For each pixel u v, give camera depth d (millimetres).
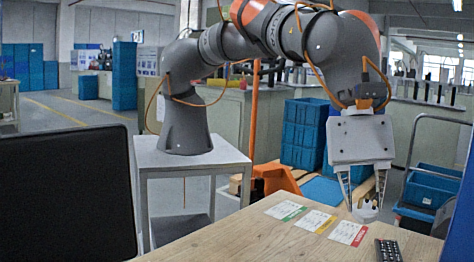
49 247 735
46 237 729
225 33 992
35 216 707
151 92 3638
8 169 654
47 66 9690
